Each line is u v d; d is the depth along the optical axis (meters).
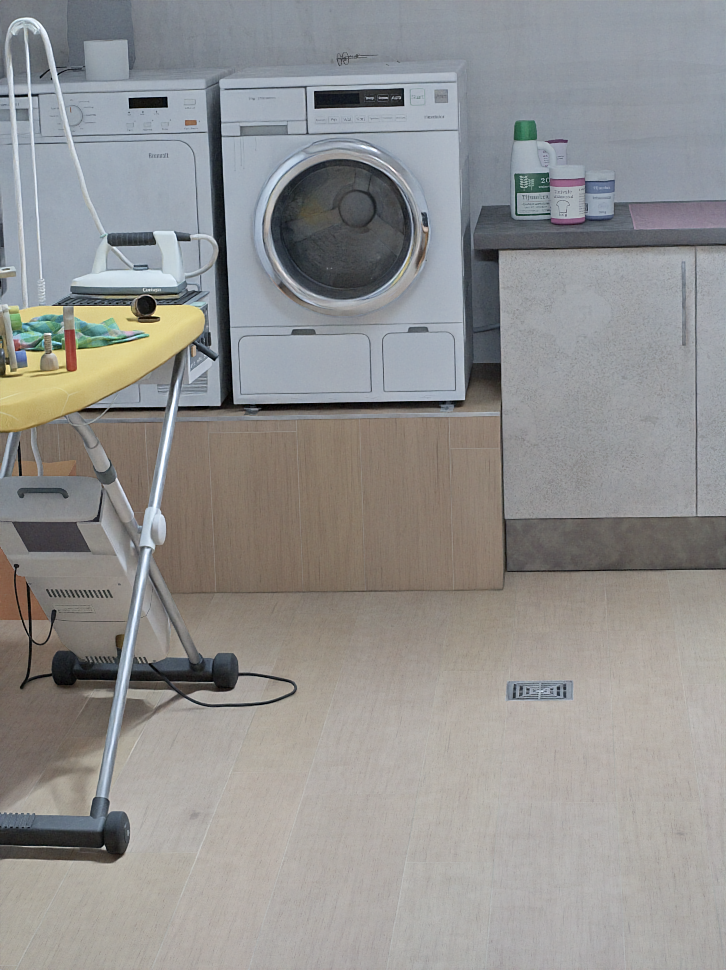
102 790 4.670
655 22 6.750
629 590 6.335
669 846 4.570
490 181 6.883
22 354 4.548
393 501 6.350
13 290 6.390
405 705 5.457
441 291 6.275
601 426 6.407
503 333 6.375
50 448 6.395
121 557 4.997
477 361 6.999
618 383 6.379
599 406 6.396
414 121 6.179
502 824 4.712
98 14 6.679
